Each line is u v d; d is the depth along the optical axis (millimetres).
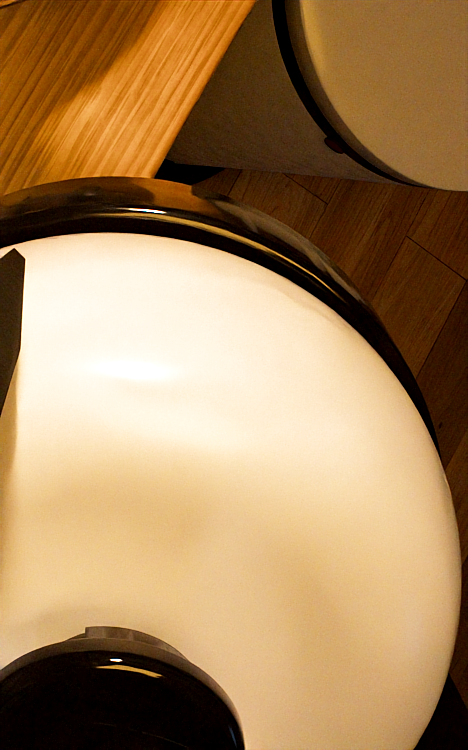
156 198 113
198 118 1074
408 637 95
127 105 364
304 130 889
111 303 89
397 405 99
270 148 1000
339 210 1620
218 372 86
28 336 86
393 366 117
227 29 374
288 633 94
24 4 339
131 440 84
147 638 89
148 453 85
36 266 94
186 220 110
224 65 935
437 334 1758
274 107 899
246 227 112
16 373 84
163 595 92
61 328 86
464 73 839
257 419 86
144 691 82
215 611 93
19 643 93
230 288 95
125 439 84
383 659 94
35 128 351
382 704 97
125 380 84
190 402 85
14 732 82
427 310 1738
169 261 96
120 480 86
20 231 108
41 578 91
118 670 80
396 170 845
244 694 97
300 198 1585
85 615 93
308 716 97
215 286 95
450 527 100
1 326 73
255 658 95
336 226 1624
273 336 92
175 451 85
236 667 96
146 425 84
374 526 90
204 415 85
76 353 85
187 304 91
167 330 87
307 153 942
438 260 1726
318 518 89
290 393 88
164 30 364
